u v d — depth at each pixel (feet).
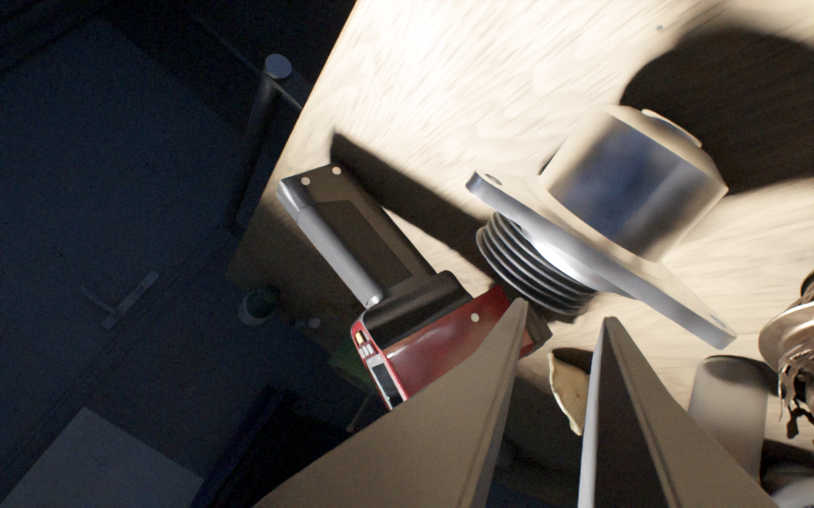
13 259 3.882
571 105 0.511
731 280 0.588
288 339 4.634
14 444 3.593
